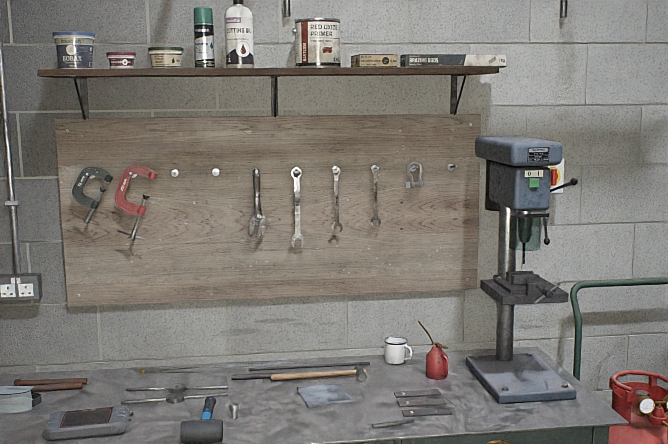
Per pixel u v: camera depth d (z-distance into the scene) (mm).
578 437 2273
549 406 2356
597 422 2238
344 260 2761
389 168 2726
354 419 2275
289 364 2748
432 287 2821
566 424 2226
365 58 2499
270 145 2659
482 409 2338
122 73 2383
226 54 2499
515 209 2386
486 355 2723
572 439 2272
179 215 2659
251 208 2687
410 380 2582
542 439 2259
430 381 2571
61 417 2213
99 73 2374
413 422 2250
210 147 2634
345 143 2691
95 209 2620
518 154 2319
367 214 2744
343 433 2181
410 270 2799
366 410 2339
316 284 2763
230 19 2456
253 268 2724
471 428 2206
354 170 2711
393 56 2517
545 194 2382
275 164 2672
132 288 2681
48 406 2394
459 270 2823
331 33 2476
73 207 2609
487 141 2550
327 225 2732
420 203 2762
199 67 2478
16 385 2540
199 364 2757
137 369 2713
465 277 2830
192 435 2093
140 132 2596
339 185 2713
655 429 2557
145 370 2673
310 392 2469
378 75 2668
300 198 2703
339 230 2740
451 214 2783
